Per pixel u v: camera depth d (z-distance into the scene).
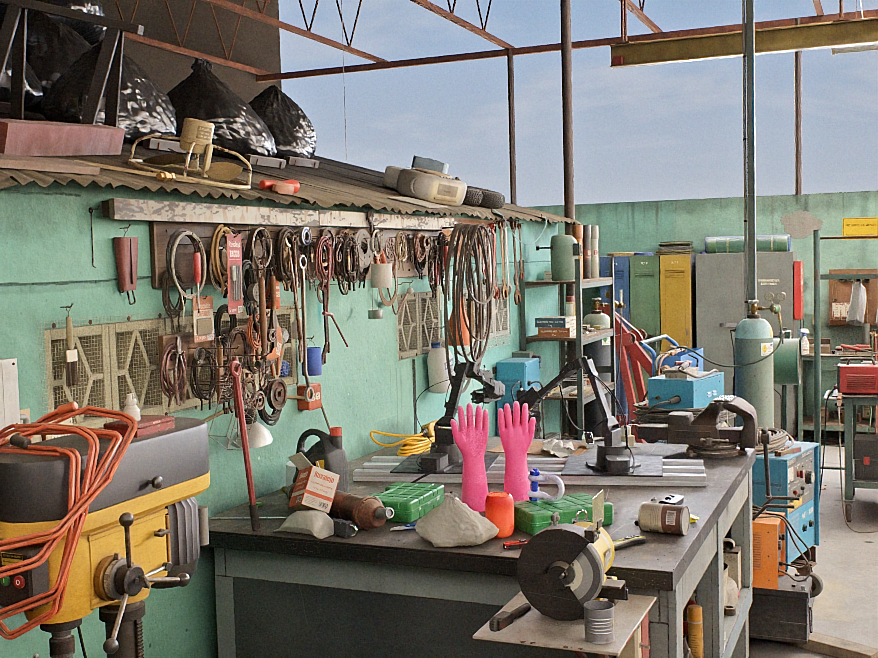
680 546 3.173
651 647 3.099
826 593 5.641
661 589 2.942
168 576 2.737
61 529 2.227
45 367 3.023
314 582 3.526
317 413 4.459
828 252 10.178
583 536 2.649
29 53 5.470
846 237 7.915
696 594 3.848
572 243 6.859
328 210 4.379
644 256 10.411
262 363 3.685
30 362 2.971
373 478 4.223
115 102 4.422
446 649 3.356
